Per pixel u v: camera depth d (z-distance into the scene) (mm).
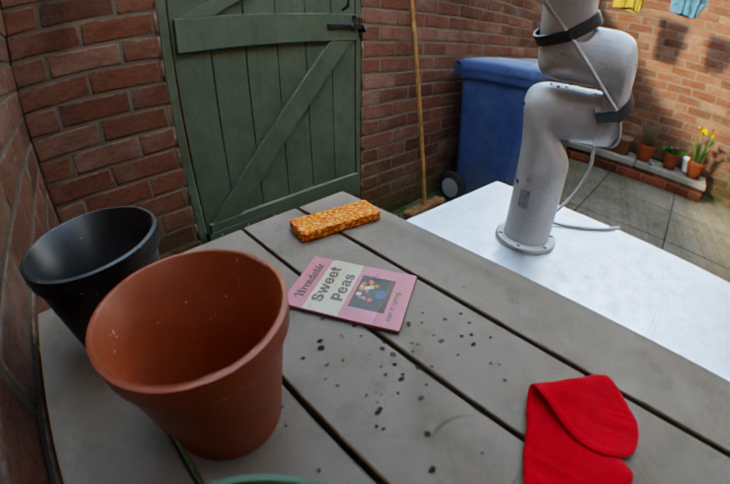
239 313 255
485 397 254
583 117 518
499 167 1931
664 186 2552
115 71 917
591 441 209
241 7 1101
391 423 239
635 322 493
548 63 492
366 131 1747
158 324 230
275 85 1320
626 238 715
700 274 590
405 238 452
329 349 298
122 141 1016
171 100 1078
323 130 1568
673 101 2456
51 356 271
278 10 1195
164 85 1039
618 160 2771
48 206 815
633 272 606
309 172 1608
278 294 212
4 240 329
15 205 450
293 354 293
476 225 763
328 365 284
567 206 2239
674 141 2568
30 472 167
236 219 1413
